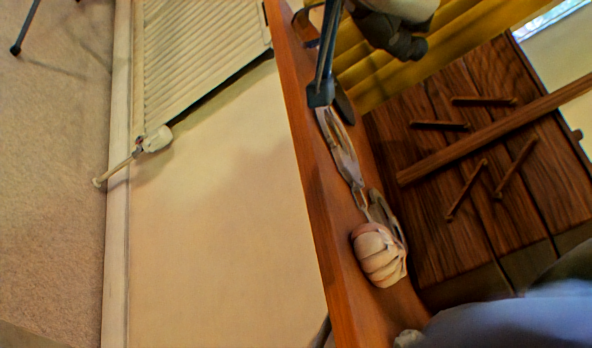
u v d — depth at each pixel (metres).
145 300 1.363
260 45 1.371
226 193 1.325
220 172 1.371
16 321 1.204
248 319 1.127
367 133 0.793
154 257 1.407
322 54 0.431
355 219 0.545
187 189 1.430
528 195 0.606
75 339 1.328
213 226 1.308
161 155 1.571
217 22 1.537
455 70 0.739
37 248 1.339
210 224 1.318
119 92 1.858
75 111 1.689
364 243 0.476
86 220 1.533
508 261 0.604
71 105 1.683
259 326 1.101
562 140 0.606
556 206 0.581
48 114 1.574
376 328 0.459
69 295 1.368
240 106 1.424
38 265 1.321
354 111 0.788
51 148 1.527
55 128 1.576
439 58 0.859
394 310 0.534
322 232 0.469
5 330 1.004
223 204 1.316
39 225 1.375
